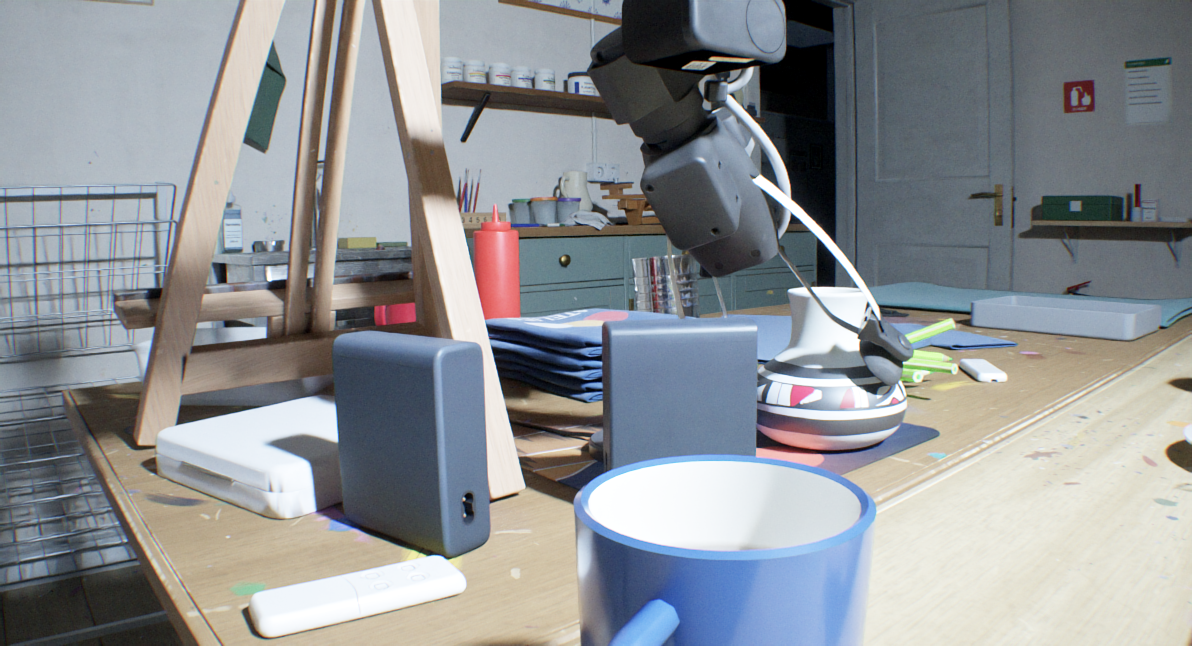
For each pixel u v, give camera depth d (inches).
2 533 71.05
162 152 79.83
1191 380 29.74
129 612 69.06
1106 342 40.51
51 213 72.90
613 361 17.19
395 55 19.90
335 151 24.32
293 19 87.87
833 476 8.89
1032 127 141.03
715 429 17.62
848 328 20.91
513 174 109.78
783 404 21.78
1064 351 38.04
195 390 23.07
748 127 18.44
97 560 77.07
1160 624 11.27
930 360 30.30
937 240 151.81
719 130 18.00
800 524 9.30
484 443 15.83
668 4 15.03
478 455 15.71
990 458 20.94
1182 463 19.27
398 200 98.85
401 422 15.46
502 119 107.89
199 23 80.92
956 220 148.23
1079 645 10.99
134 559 63.26
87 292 69.12
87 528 69.80
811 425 21.35
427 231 19.29
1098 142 131.86
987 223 143.25
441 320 19.18
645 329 17.27
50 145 72.22
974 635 11.66
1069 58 134.02
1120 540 14.74
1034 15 137.94
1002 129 139.01
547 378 31.09
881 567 14.47
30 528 72.93
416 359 15.02
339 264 76.82
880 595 13.32
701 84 132.77
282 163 88.77
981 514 16.85
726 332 17.43
